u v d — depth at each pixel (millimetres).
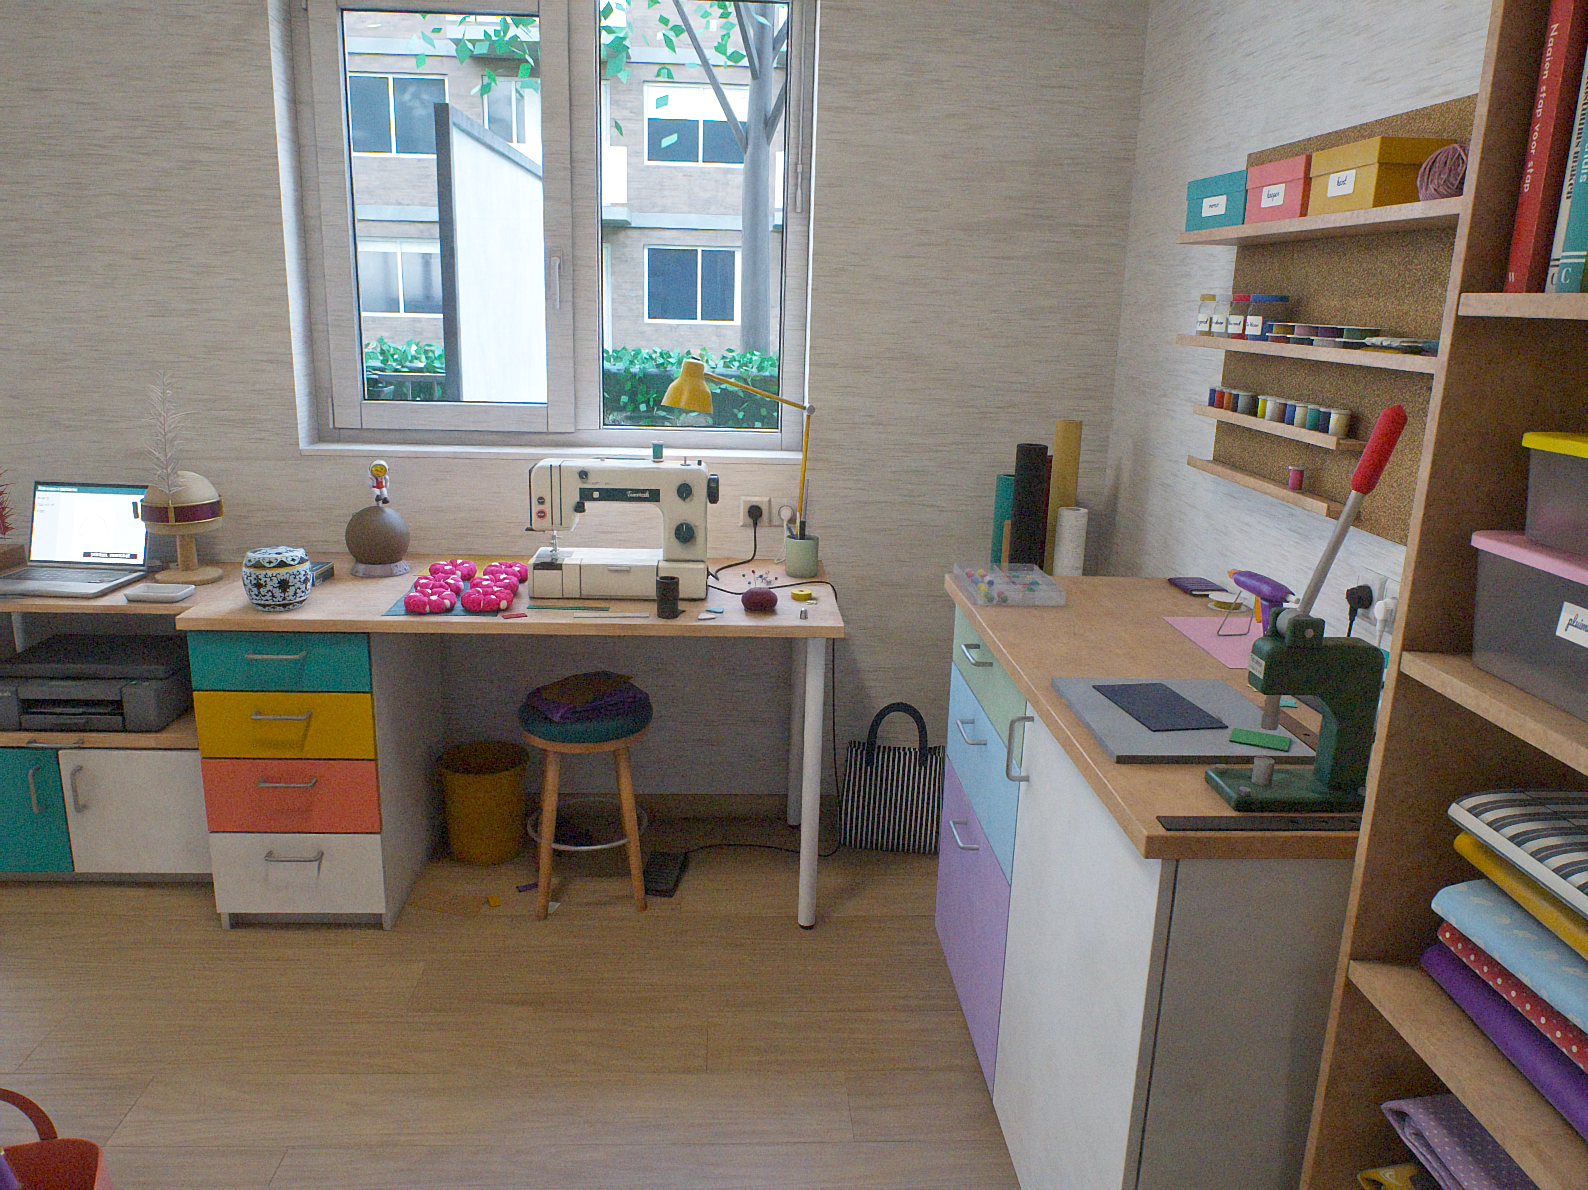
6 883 2798
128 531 2841
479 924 2685
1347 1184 1290
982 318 2965
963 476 3065
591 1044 2268
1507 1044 1038
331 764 2519
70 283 2839
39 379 2892
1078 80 2832
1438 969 1152
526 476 3011
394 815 2668
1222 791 1333
